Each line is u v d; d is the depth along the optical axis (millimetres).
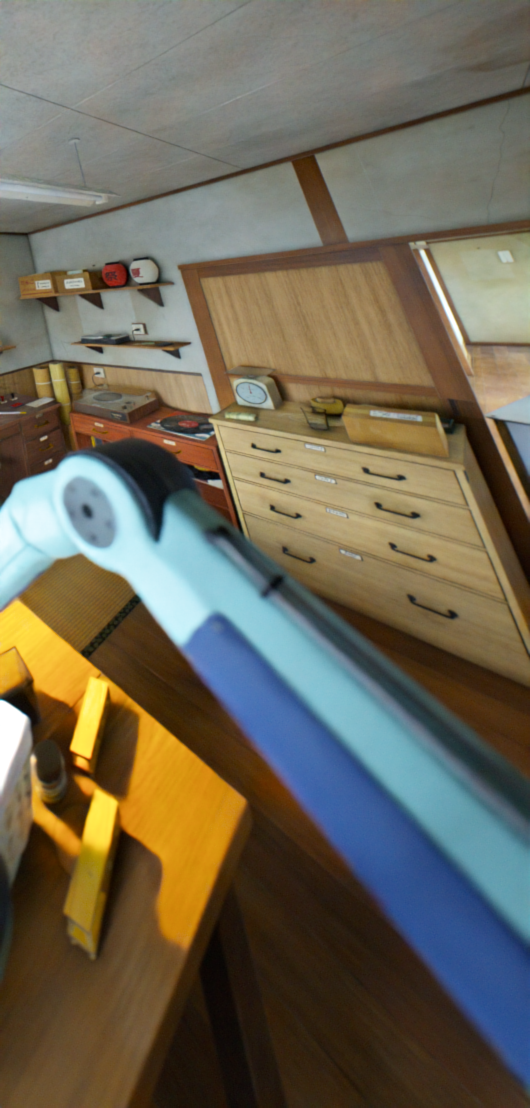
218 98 1182
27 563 360
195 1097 584
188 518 269
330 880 775
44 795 533
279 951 701
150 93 1105
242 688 202
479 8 870
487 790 155
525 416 1305
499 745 956
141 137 1437
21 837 490
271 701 192
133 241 2598
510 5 871
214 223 2183
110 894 449
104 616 1444
